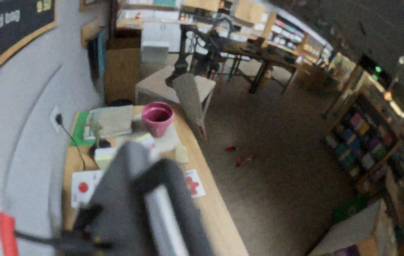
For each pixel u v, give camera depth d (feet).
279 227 4.216
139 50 4.779
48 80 1.280
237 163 5.943
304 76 15.120
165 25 10.681
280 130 8.302
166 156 0.375
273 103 10.488
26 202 0.570
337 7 8.858
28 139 0.819
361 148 6.168
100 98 4.629
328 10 11.752
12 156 0.555
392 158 5.669
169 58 12.041
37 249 0.410
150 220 0.367
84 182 1.147
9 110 0.565
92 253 0.674
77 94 2.438
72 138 1.808
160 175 0.340
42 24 0.786
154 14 11.127
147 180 0.379
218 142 6.588
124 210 0.391
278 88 13.000
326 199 5.298
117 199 0.442
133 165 0.472
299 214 4.656
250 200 4.897
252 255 3.424
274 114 9.403
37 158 0.934
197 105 2.508
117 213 0.421
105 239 0.464
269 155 6.682
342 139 7.594
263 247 3.642
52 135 1.336
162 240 0.341
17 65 0.604
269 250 3.562
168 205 0.294
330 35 19.219
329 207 4.967
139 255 0.289
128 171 0.452
